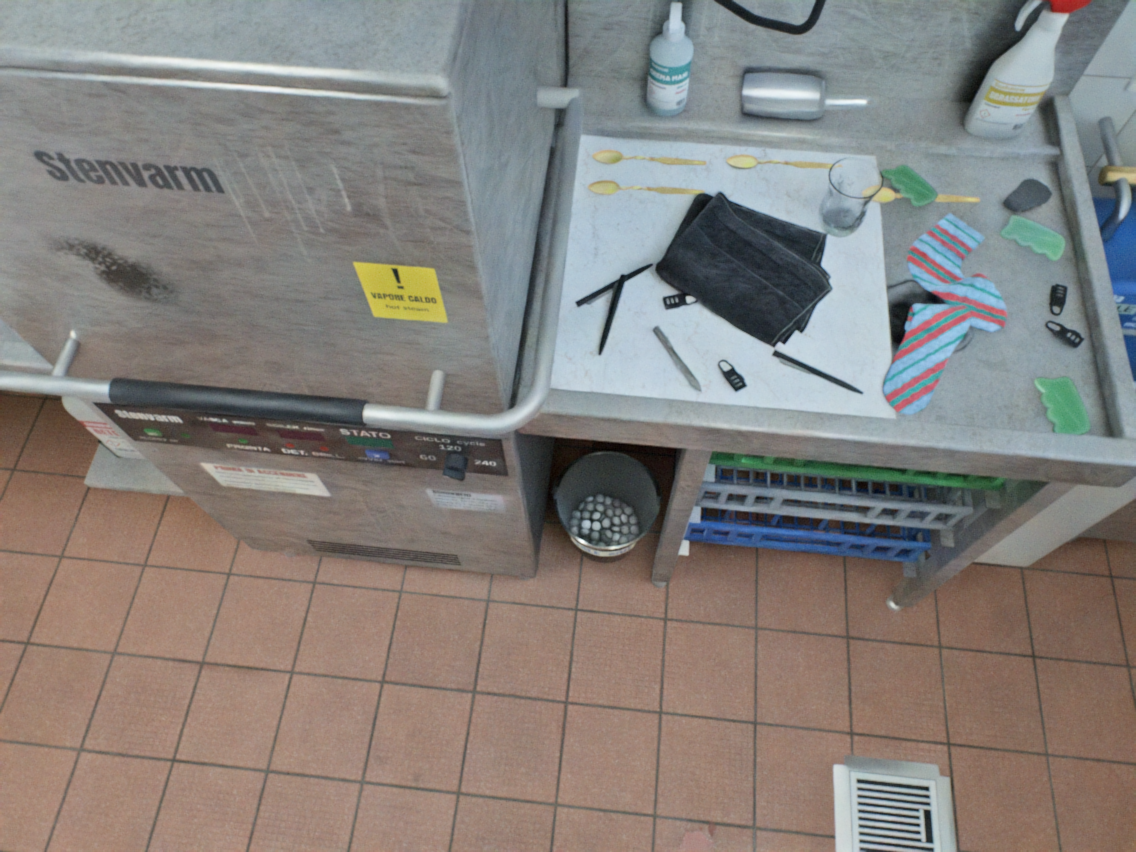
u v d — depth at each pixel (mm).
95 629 1918
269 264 888
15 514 2047
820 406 1180
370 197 776
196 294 955
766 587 1950
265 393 1034
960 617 1915
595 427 1175
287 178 765
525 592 1949
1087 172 1606
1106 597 1934
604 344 1220
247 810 1745
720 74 1450
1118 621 1909
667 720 1819
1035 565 1970
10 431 2149
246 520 1683
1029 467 1144
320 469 1394
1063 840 1709
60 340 1089
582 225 1330
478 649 1891
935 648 1885
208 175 772
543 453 1730
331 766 1782
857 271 1285
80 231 871
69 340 1077
